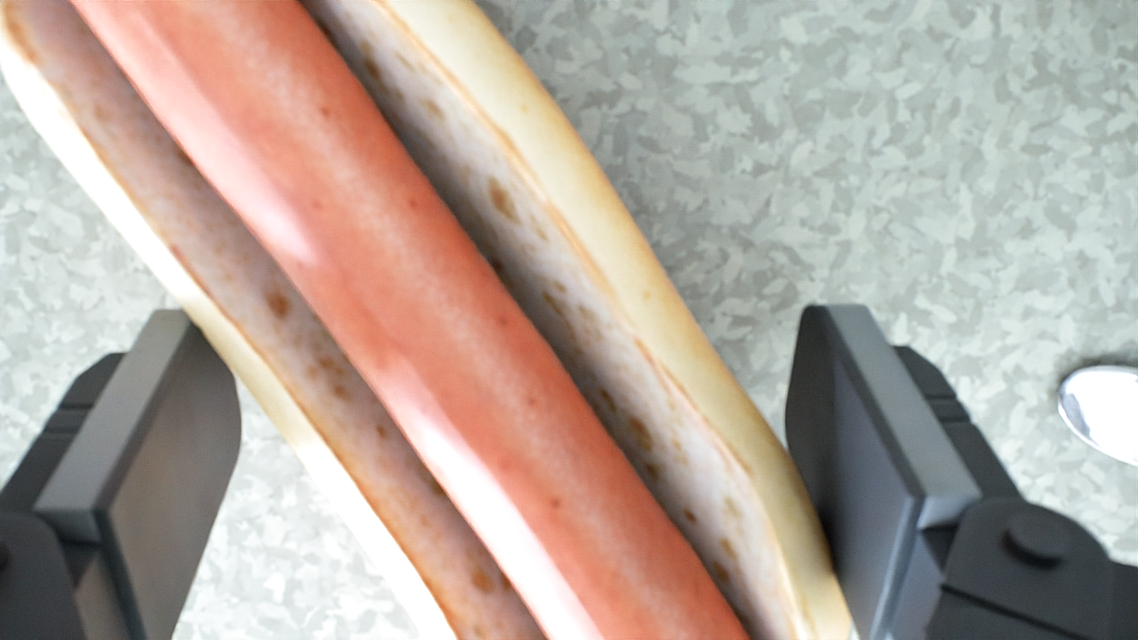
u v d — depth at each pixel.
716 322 0.136
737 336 0.137
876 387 0.102
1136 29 0.131
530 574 0.104
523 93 0.104
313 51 0.100
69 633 0.071
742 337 0.137
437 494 0.115
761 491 0.105
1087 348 0.137
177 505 0.101
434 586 0.109
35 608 0.073
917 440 0.094
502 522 0.103
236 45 0.095
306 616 0.142
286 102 0.096
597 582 0.101
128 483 0.088
